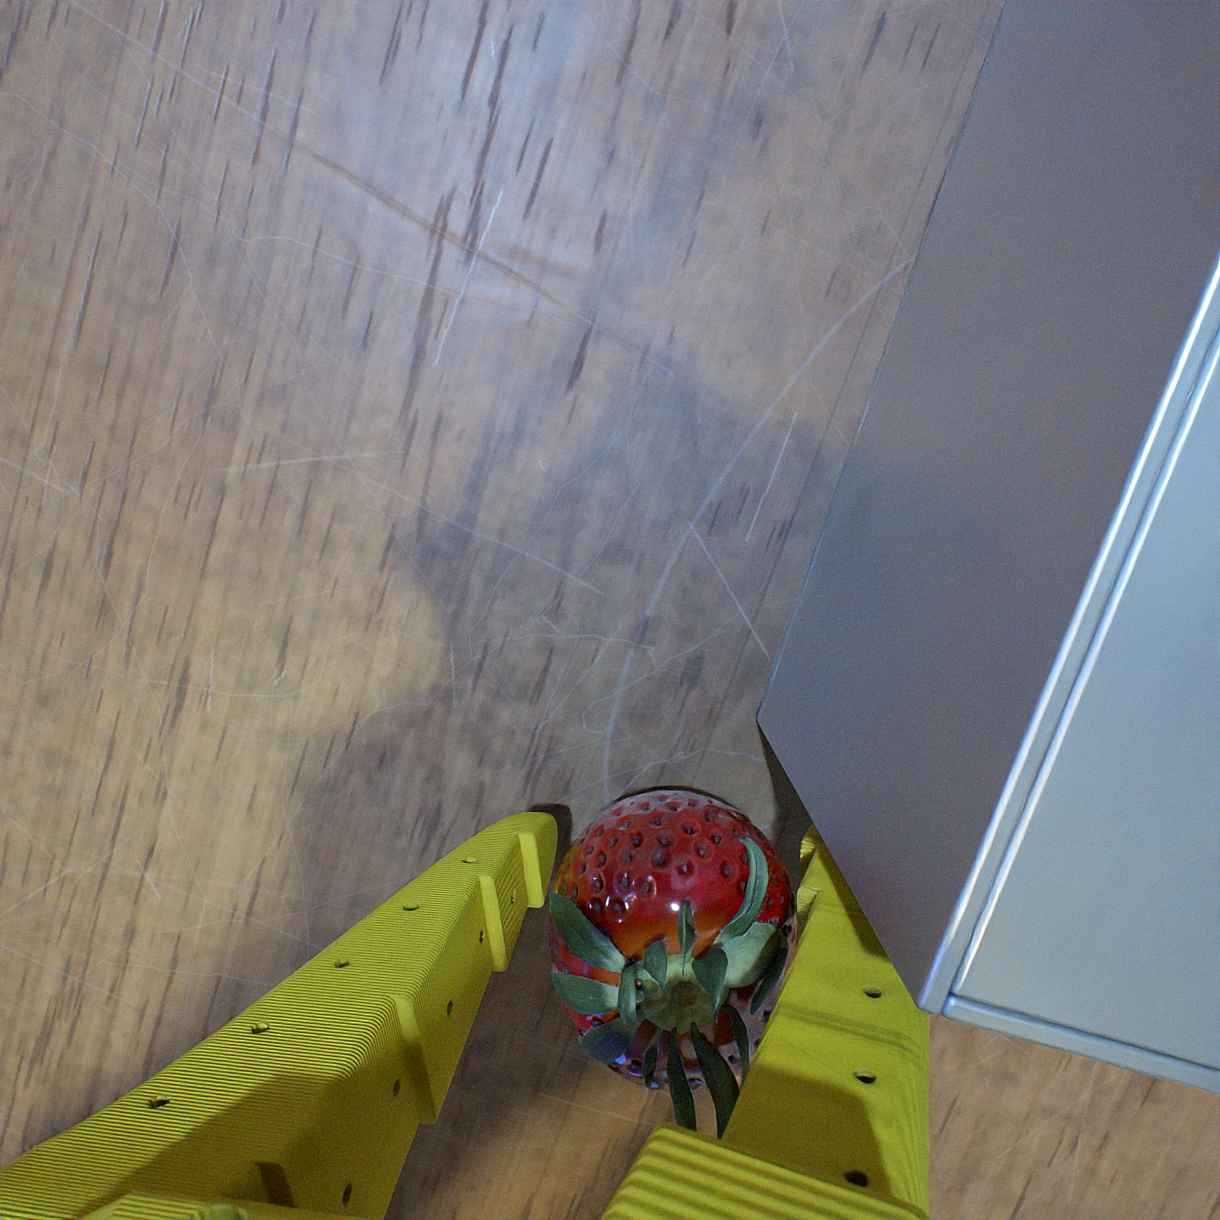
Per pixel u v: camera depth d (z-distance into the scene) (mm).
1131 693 65
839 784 99
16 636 140
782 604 140
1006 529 78
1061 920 68
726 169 129
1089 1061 153
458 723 143
